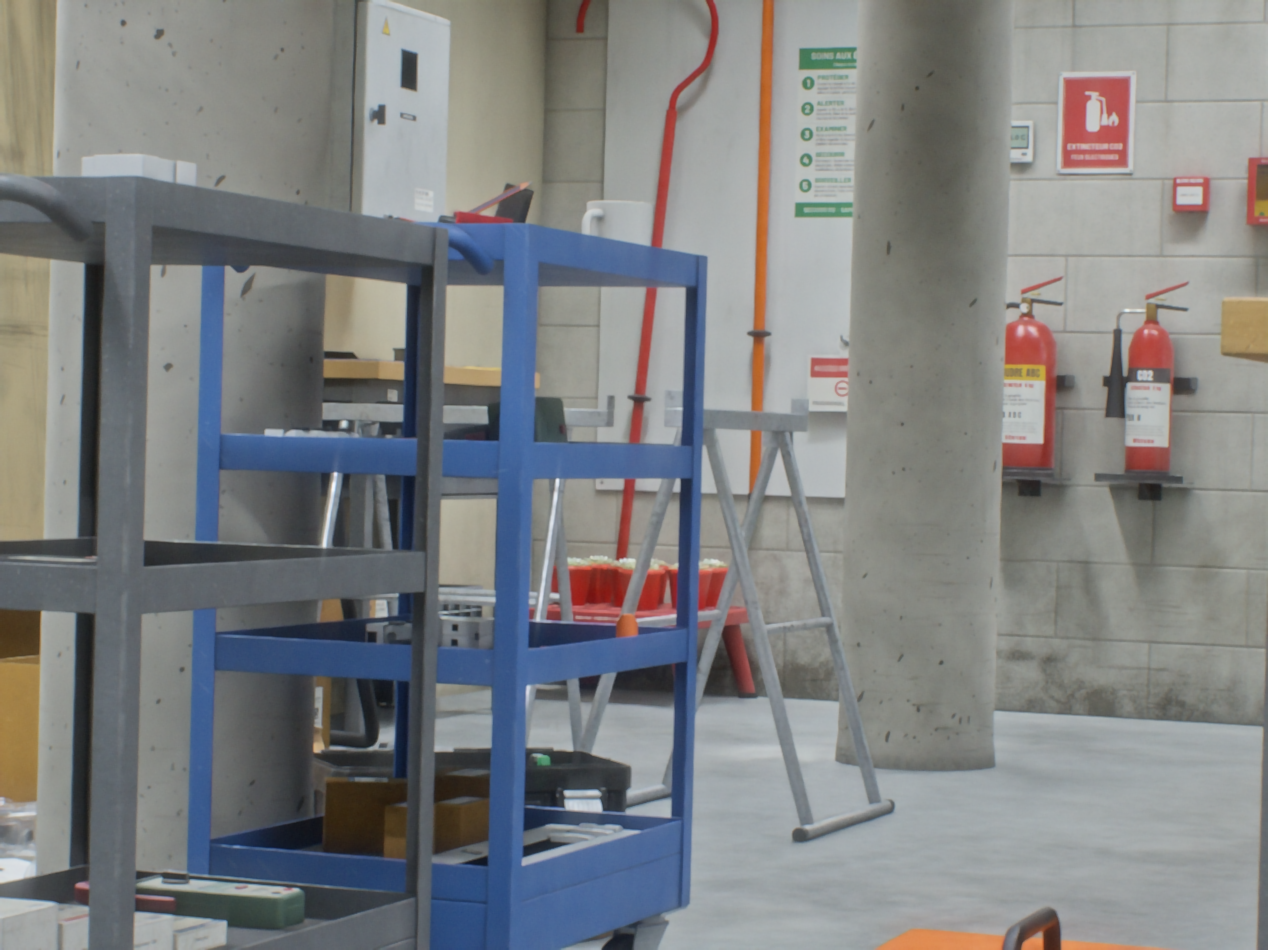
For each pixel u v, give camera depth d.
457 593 6.634
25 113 5.798
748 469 8.621
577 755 5.133
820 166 8.542
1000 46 6.824
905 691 6.787
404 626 3.778
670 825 3.781
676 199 8.697
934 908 4.760
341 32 7.329
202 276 3.476
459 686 8.448
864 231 6.857
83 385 3.261
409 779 3.151
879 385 6.814
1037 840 5.624
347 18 7.323
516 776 3.345
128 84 3.781
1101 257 8.271
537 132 8.817
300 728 3.894
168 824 3.785
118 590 2.586
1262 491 8.118
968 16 6.771
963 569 6.798
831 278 8.532
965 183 6.777
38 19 5.829
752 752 7.083
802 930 4.510
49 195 2.538
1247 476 8.132
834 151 8.527
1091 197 8.281
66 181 2.607
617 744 7.184
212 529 3.472
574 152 8.821
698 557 3.834
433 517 3.124
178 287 3.776
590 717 5.657
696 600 3.832
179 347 3.777
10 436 5.785
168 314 3.776
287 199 3.837
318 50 3.884
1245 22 8.130
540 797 4.890
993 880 5.087
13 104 5.761
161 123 3.773
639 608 8.246
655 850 3.738
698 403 3.817
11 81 5.752
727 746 7.207
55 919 2.737
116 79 3.787
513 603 3.339
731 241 8.638
